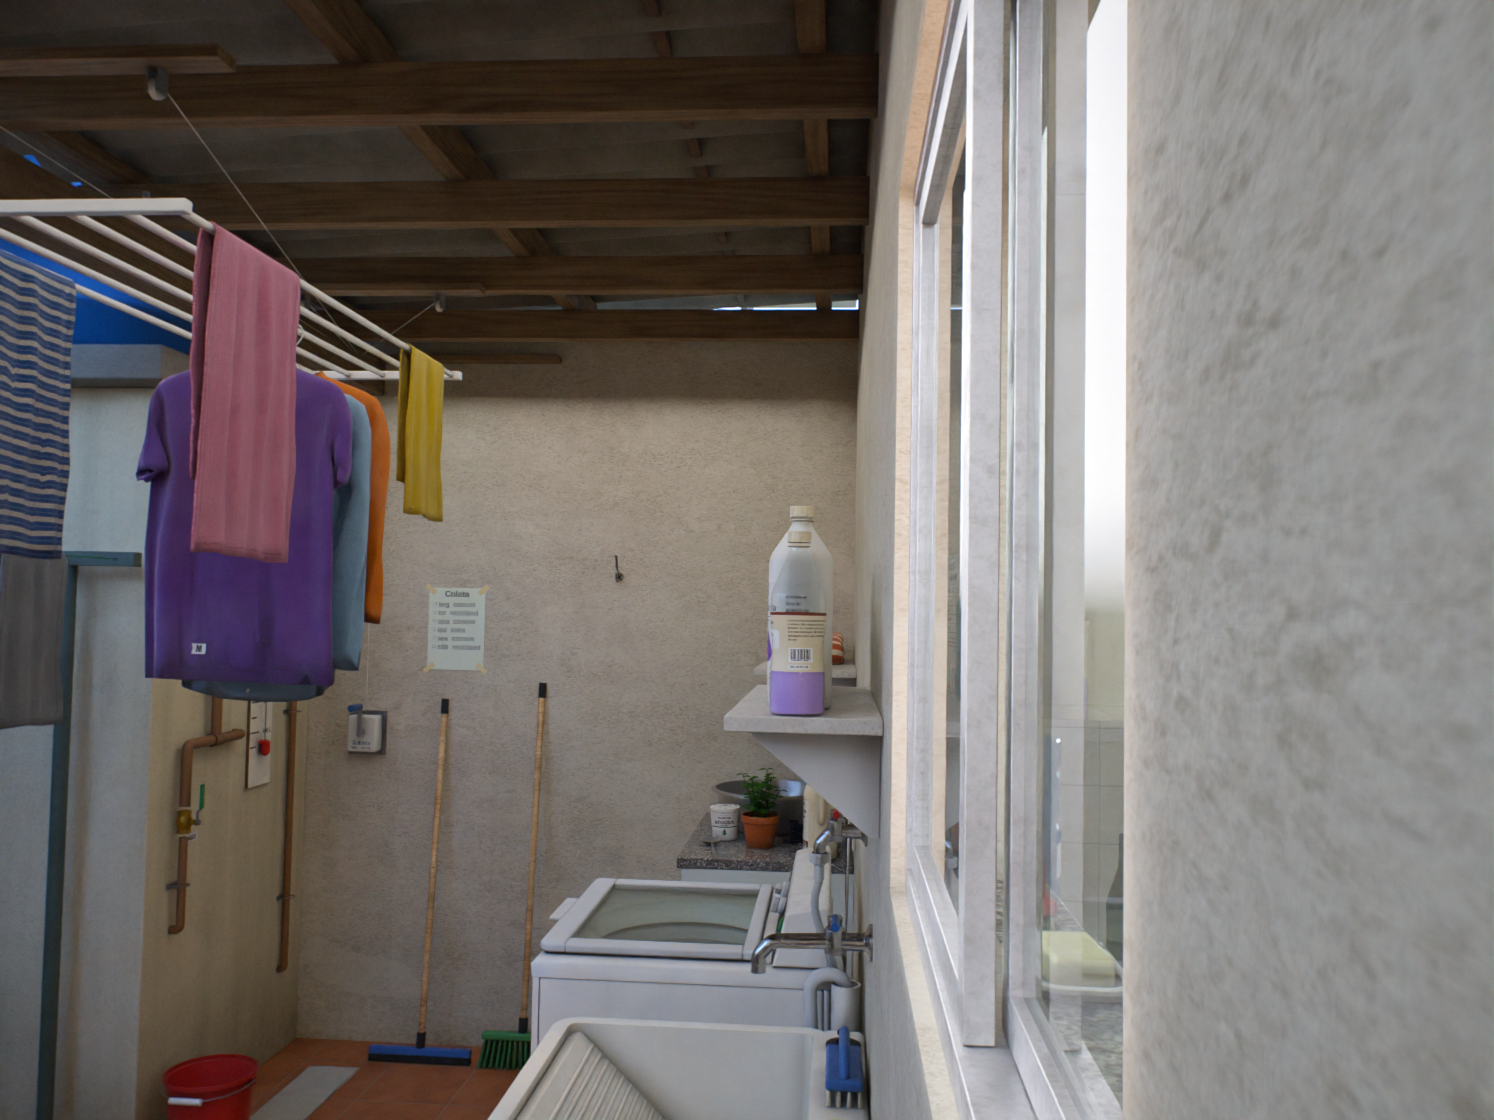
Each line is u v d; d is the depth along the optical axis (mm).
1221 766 183
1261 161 169
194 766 3557
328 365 3192
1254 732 169
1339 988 139
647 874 4194
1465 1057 111
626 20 2281
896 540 1245
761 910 2473
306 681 2521
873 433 2088
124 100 2220
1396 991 125
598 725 4233
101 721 3339
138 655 3340
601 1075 1953
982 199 738
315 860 4293
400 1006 4242
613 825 4211
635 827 4205
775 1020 2148
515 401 4313
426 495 3082
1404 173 126
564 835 4224
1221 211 187
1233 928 176
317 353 3790
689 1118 2014
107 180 2829
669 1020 2164
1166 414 217
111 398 3382
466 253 3726
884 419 1584
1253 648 170
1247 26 176
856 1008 2064
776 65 2122
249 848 3899
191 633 2556
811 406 4225
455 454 4322
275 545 2261
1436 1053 117
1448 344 116
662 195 2743
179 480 2563
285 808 4151
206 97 2207
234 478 2103
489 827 4247
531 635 4268
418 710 4288
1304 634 151
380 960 4256
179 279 2994
